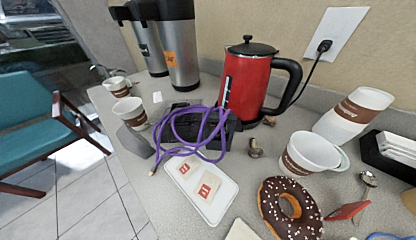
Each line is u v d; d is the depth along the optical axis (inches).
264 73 10.19
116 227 32.59
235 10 16.74
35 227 32.60
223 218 8.00
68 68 90.78
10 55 72.00
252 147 10.95
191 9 14.11
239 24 17.42
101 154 50.52
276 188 7.94
